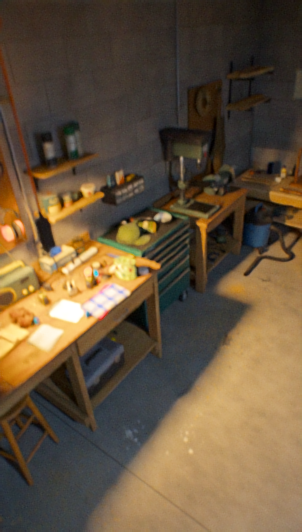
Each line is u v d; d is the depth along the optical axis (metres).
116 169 2.826
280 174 4.521
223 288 3.643
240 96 4.179
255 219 3.959
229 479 2.124
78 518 1.998
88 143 2.509
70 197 2.321
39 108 2.117
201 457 2.243
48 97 2.144
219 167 4.034
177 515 1.983
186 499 2.048
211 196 3.581
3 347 1.860
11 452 2.336
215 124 3.839
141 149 3.000
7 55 1.874
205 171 4.027
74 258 2.532
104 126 2.583
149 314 2.708
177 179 3.600
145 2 2.541
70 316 2.056
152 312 2.673
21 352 1.850
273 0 3.890
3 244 2.167
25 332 1.945
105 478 2.169
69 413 2.409
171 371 2.816
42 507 2.054
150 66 2.784
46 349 1.851
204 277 3.486
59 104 2.221
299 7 3.787
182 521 1.957
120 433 2.408
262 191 4.141
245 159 4.849
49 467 2.243
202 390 2.654
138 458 2.260
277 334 3.076
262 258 4.002
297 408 2.484
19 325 1.964
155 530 1.930
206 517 1.967
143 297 2.395
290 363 2.811
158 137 3.140
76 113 2.348
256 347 2.969
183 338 3.102
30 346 1.882
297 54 4.003
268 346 2.970
